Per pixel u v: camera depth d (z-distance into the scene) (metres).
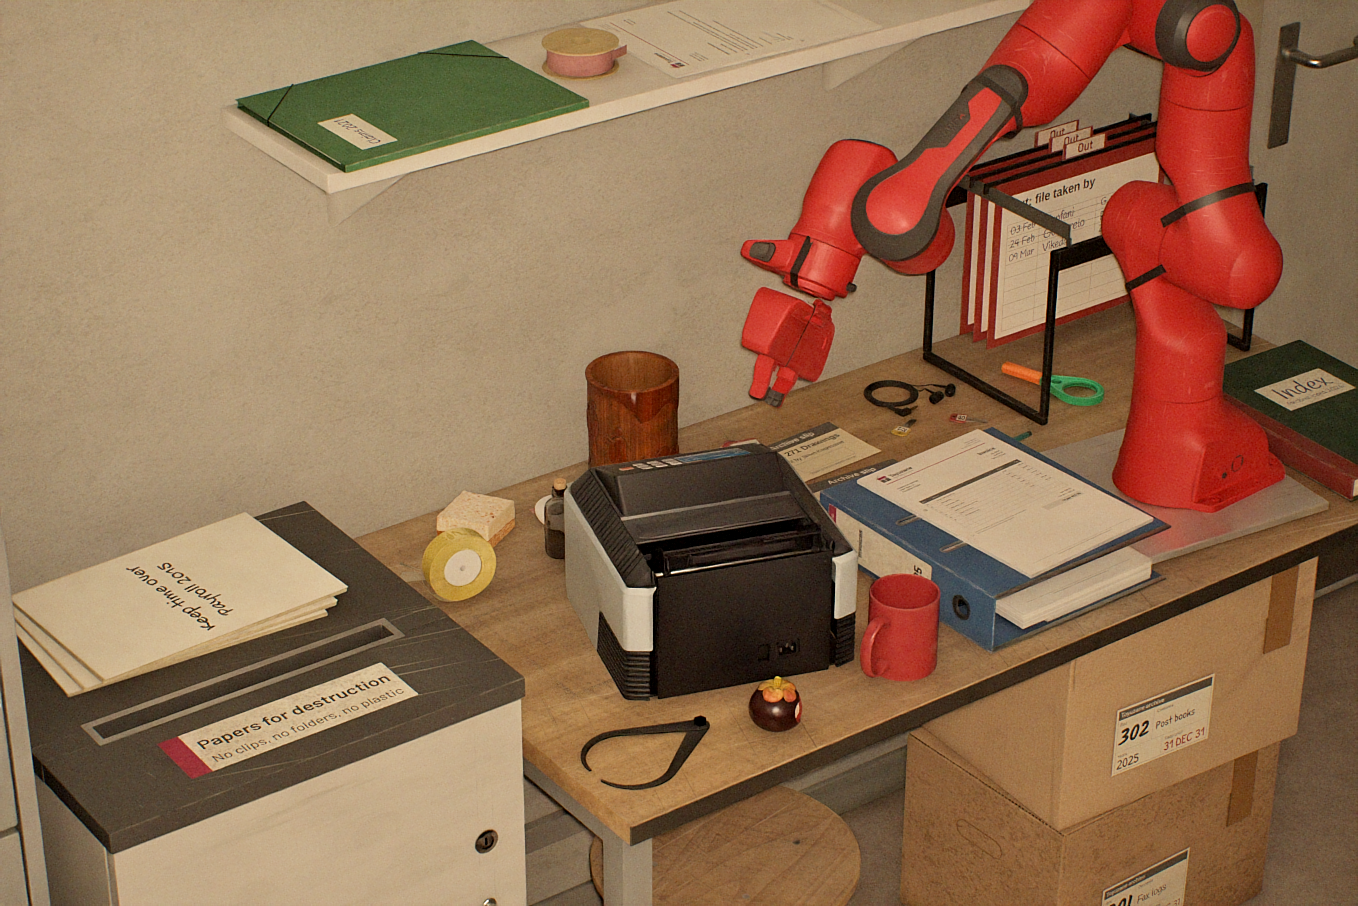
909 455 3.820
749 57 3.412
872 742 3.277
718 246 3.819
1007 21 3.970
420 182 3.492
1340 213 4.572
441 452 3.678
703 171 3.752
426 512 3.703
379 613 3.148
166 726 2.955
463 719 3.009
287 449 3.532
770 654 3.323
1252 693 3.982
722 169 3.770
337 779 2.944
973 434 3.703
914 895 4.187
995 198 3.877
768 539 3.261
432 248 3.542
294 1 3.288
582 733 3.249
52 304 3.258
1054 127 3.989
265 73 3.303
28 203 3.189
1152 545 3.592
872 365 4.050
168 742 2.929
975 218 3.968
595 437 3.695
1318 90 4.420
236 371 3.442
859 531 3.537
